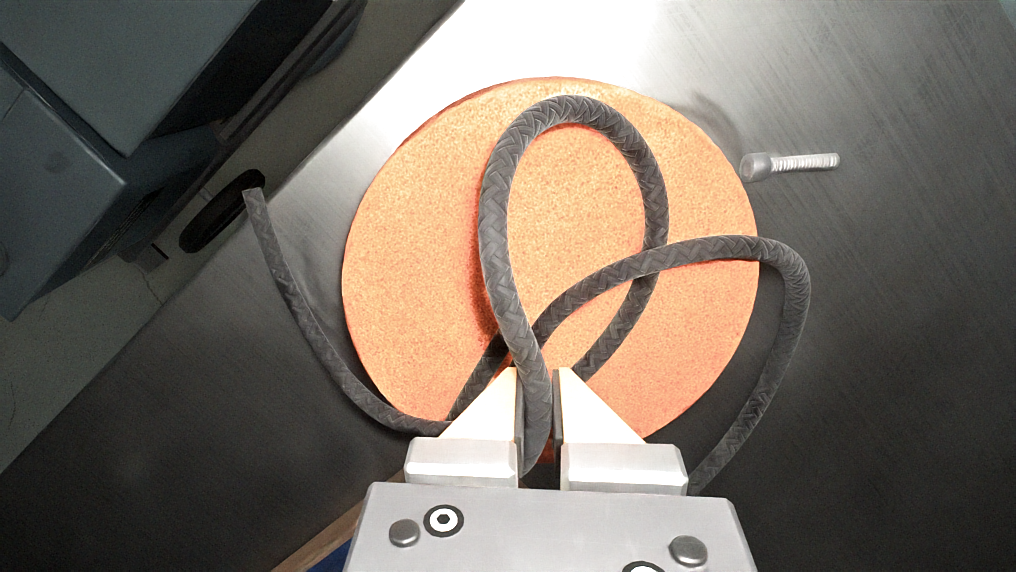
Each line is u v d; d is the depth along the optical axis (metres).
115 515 0.328
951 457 0.260
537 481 0.289
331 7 0.808
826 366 0.249
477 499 0.123
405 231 0.213
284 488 0.307
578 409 0.153
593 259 0.210
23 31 0.647
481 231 0.154
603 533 0.112
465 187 0.204
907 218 0.221
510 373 0.173
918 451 0.261
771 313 0.241
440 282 0.220
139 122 0.716
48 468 0.318
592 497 0.119
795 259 0.202
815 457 0.267
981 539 0.277
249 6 0.587
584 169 0.198
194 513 0.321
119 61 0.776
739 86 0.208
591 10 0.203
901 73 0.201
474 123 0.195
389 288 0.223
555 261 0.212
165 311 0.270
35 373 1.411
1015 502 0.267
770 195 0.222
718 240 0.191
